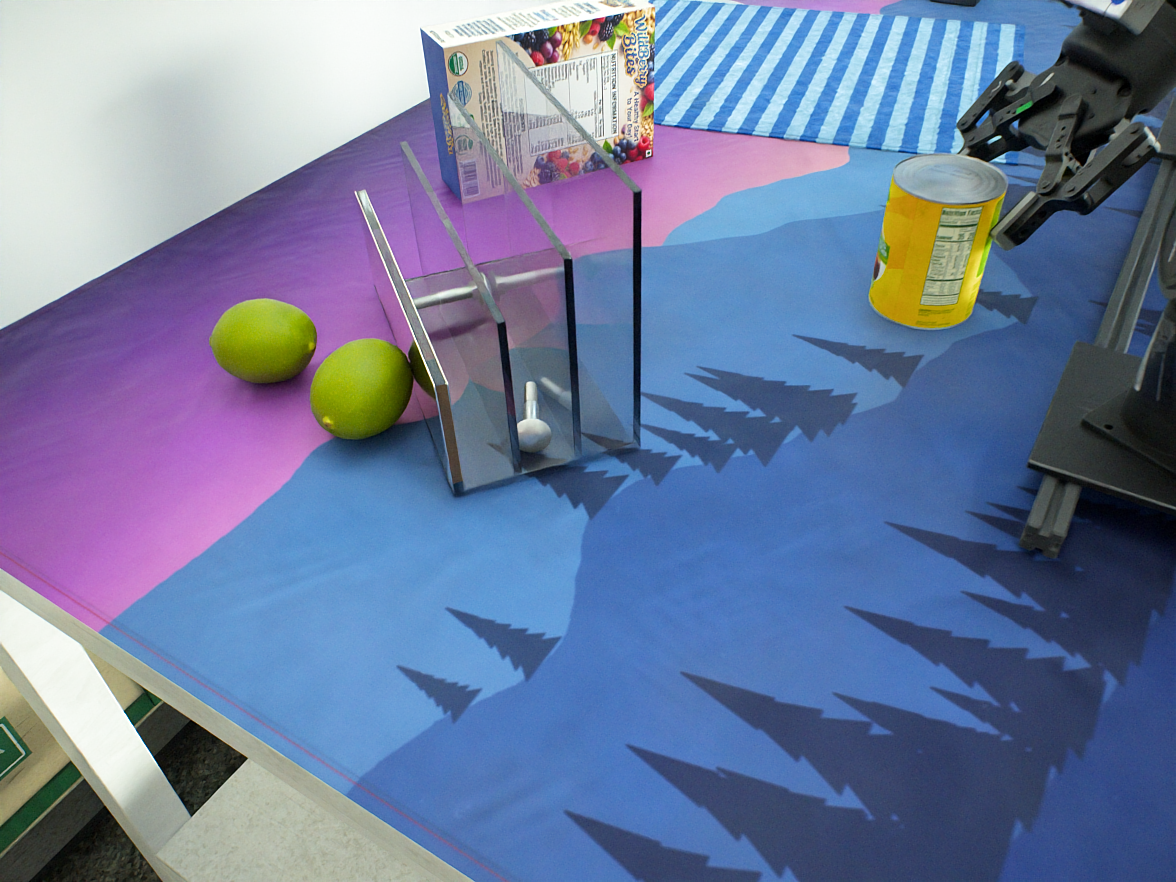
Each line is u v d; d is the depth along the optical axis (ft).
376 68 3.188
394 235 2.682
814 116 3.192
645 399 2.079
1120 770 1.383
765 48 3.707
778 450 1.937
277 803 3.376
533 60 2.642
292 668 1.571
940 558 1.703
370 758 1.440
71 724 2.750
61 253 2.454
